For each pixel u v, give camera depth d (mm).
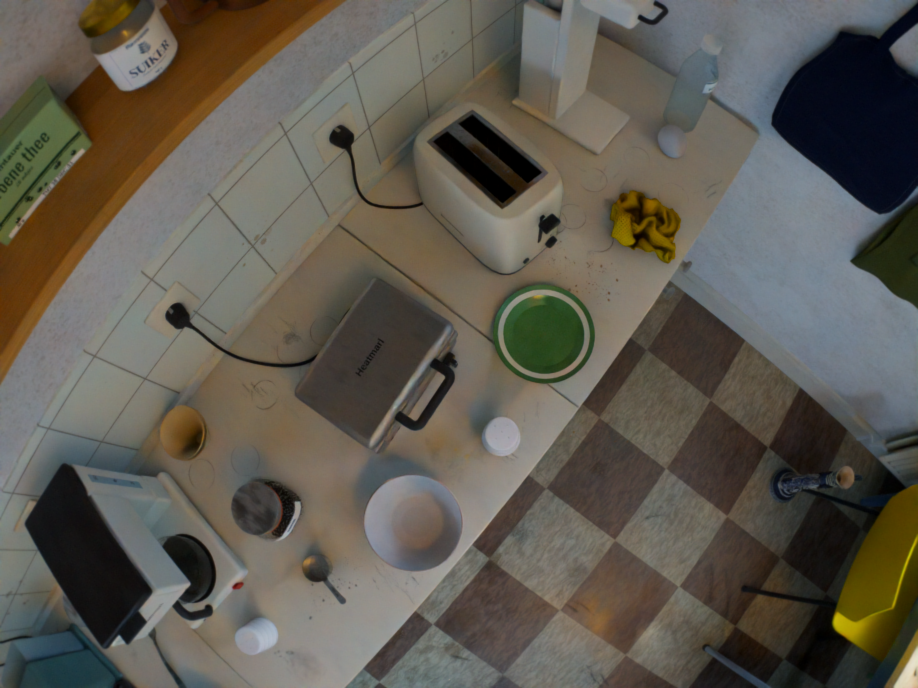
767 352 1834
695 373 1858
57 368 612
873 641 1120
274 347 979
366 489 905
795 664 1520
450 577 1687
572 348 960
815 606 1584
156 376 838
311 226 993
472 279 1007
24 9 285
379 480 909
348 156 944
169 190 637
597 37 1186
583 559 1692
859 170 919
